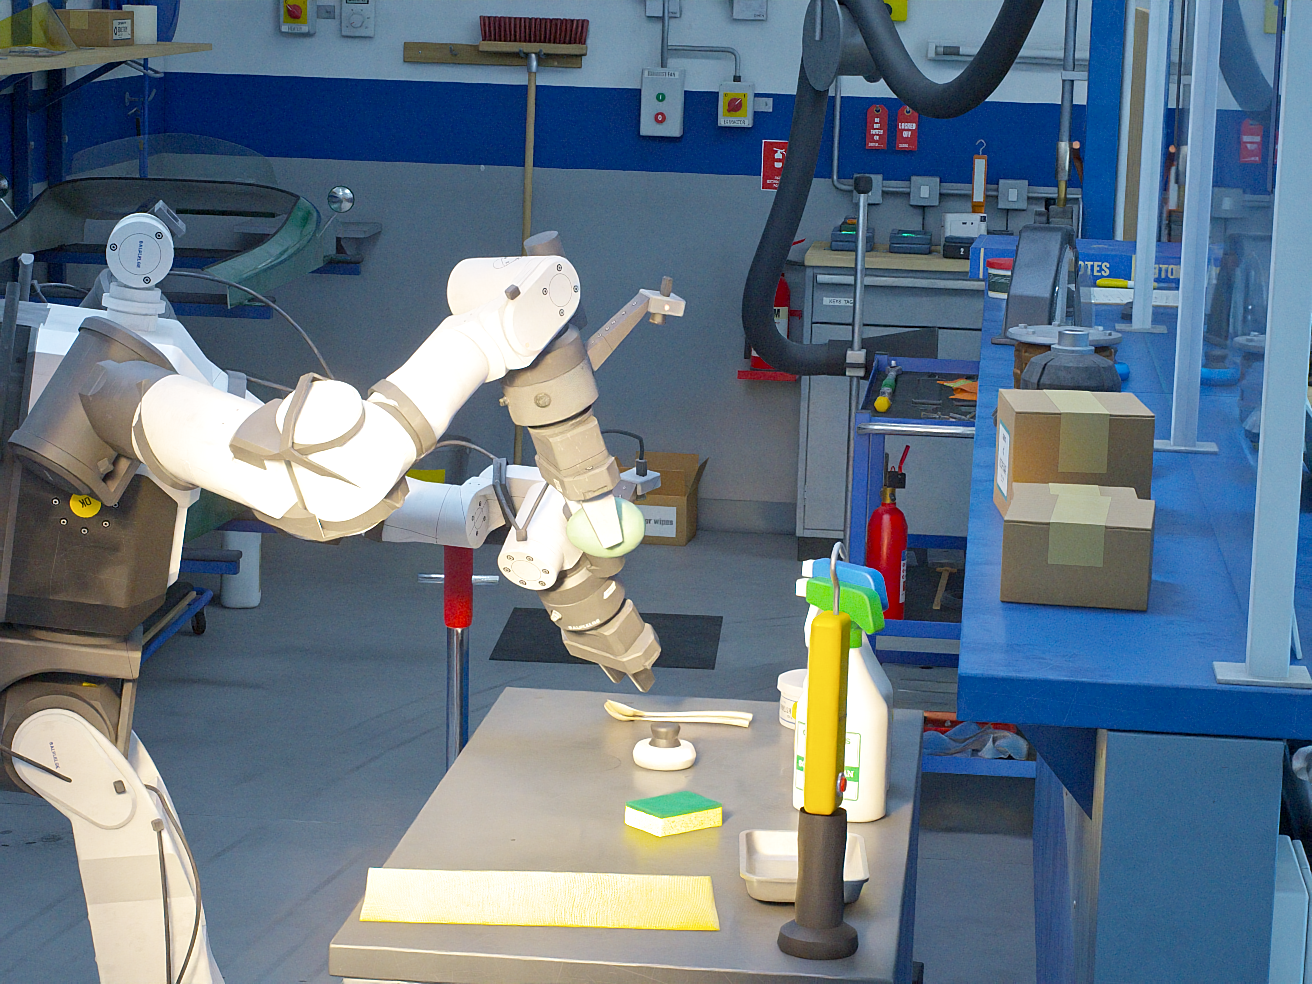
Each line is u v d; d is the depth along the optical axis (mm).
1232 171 4194
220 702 7354
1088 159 5861
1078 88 9360
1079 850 2998
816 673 2727
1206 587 2905
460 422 9726
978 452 3649
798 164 7373
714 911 2873
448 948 2756
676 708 3646
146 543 3149
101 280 3384
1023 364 3925
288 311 9726
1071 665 2569
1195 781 2525
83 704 3215
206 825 6342
